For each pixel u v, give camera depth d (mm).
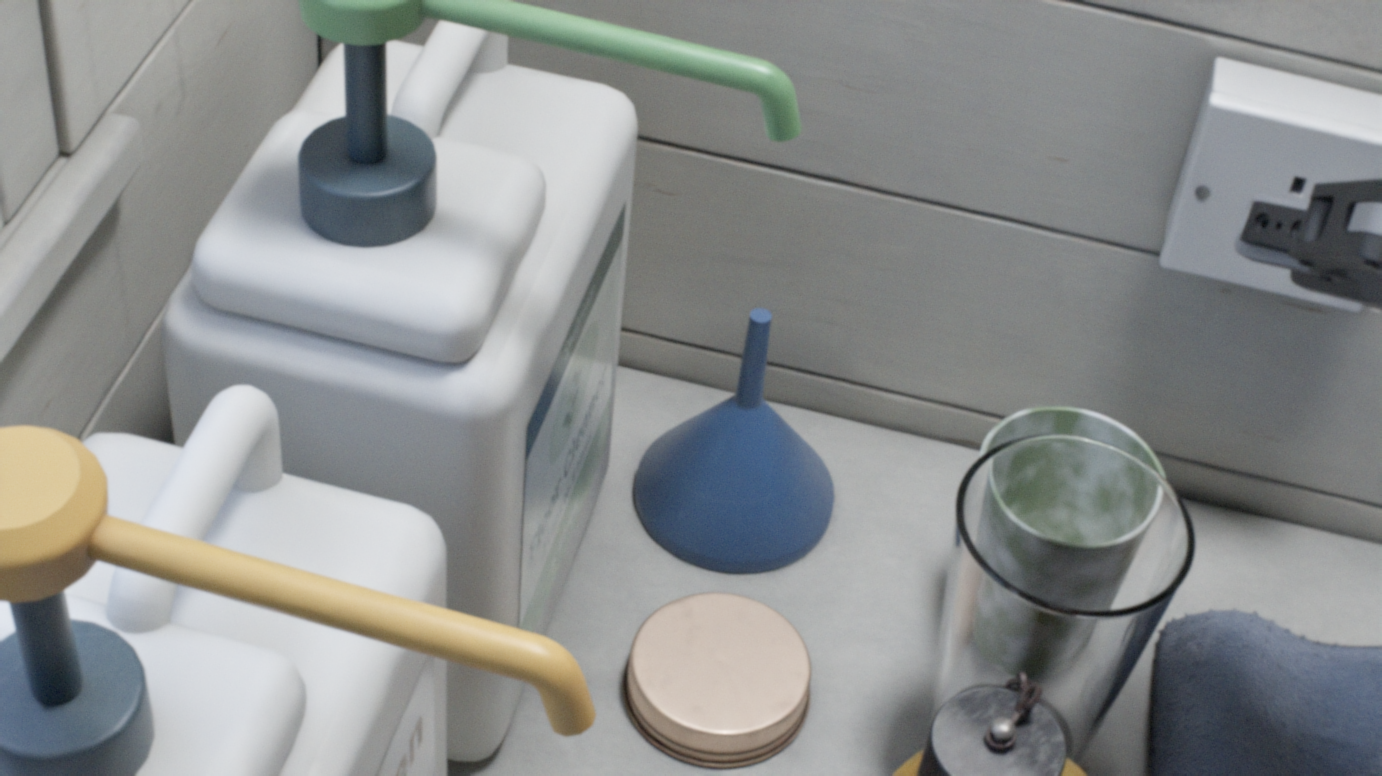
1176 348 915
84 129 699
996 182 880
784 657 857
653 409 985
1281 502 961
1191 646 865
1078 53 826
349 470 716
